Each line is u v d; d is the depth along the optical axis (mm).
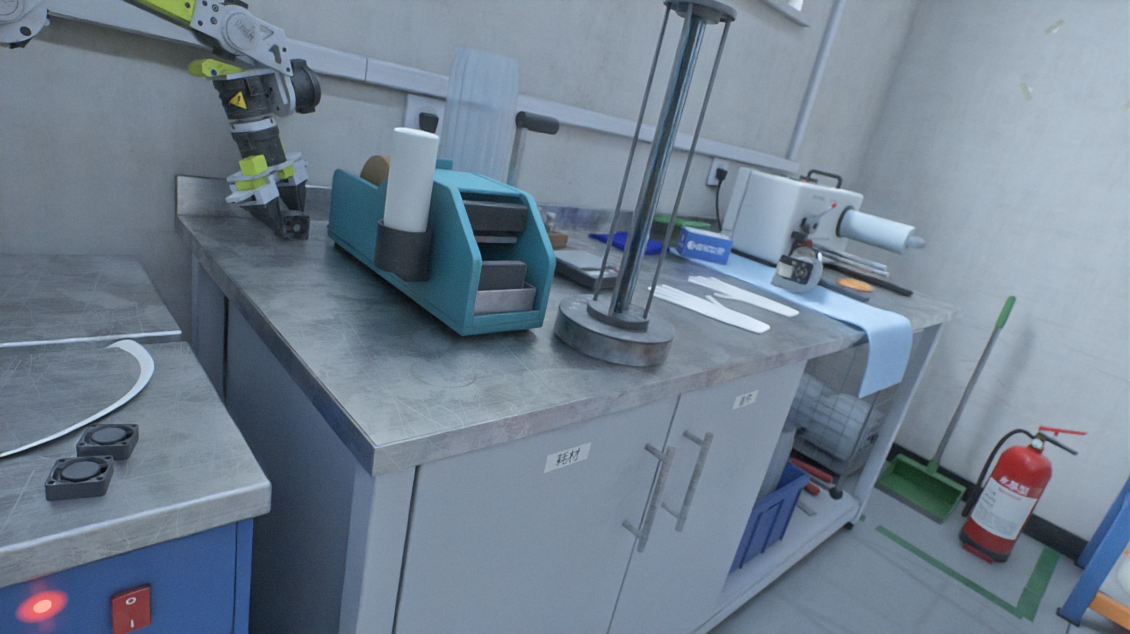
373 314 714
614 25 1351
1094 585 1722
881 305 1477
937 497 2312
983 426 2275
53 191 810
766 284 1381
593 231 1543
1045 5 2052
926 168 2348
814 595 1628
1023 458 1896
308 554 778
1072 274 2052
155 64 832
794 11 1741
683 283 1221
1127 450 1986
